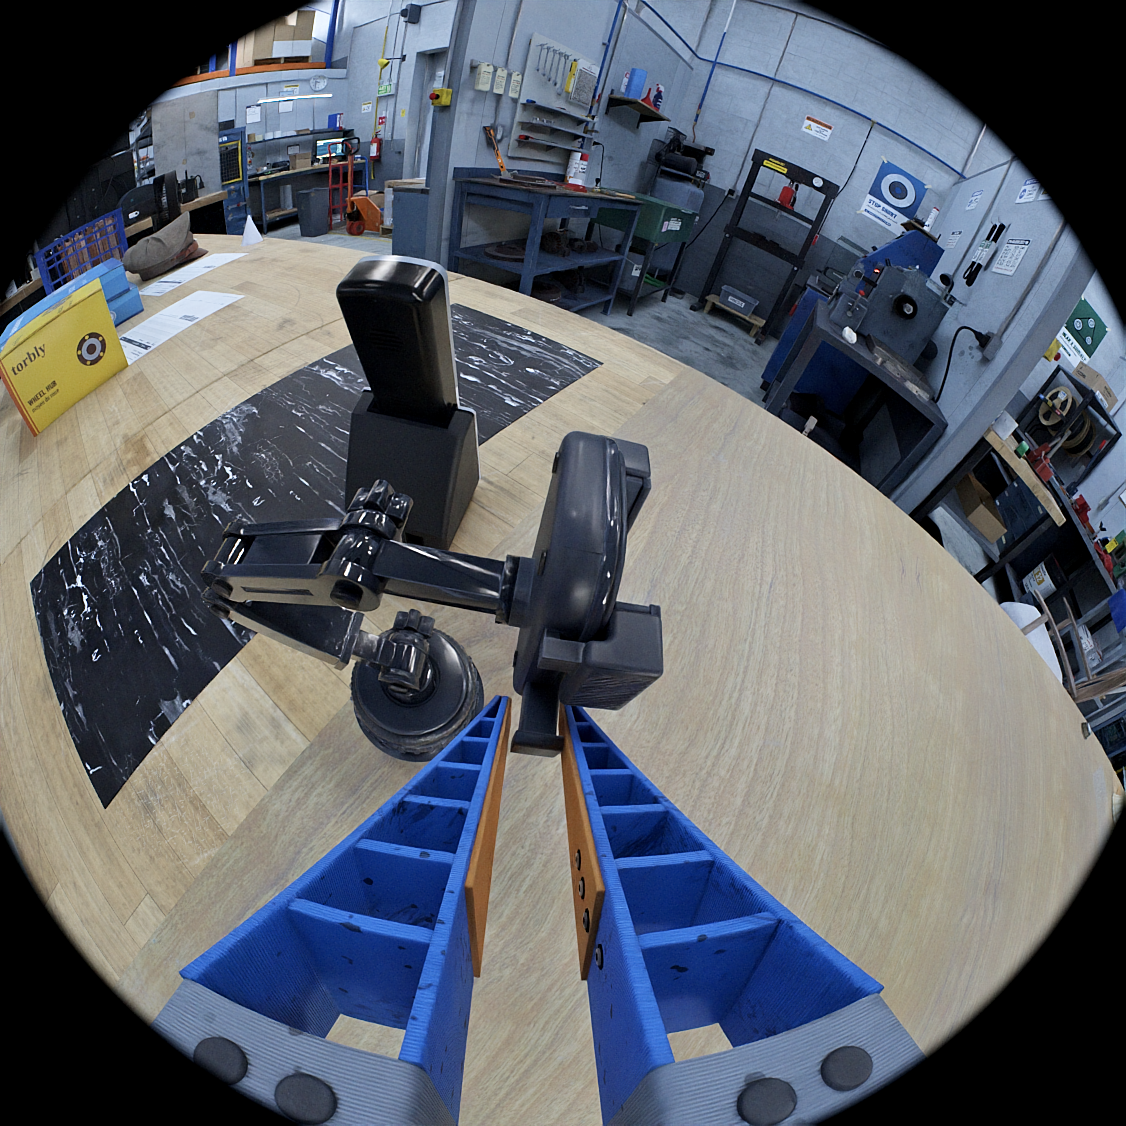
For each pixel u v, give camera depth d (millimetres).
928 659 318
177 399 328
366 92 2815
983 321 902
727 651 280
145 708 169
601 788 71
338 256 649
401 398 212
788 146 1930
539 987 141
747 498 385
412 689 173
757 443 454
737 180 2416
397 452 234
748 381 2453
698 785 222
